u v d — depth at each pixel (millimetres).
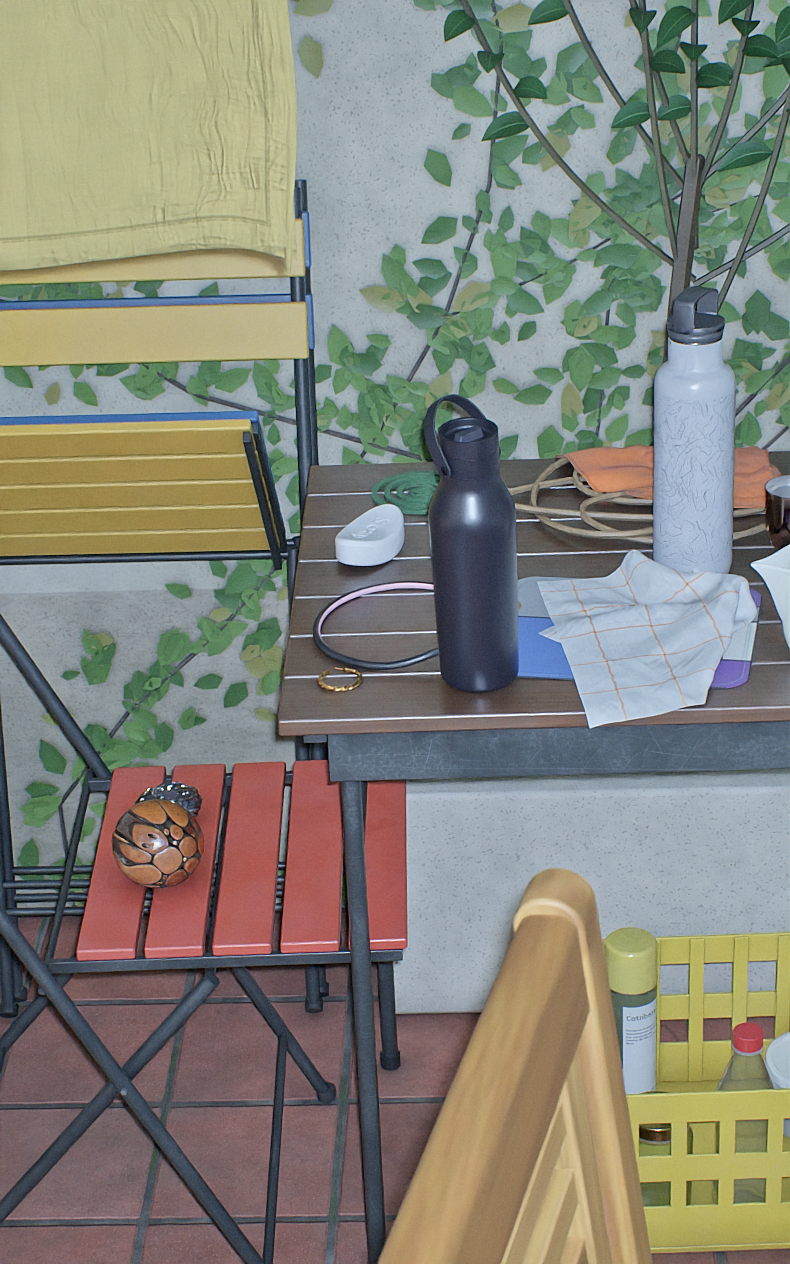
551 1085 1197
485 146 2661
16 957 2912
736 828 2759
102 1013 2912
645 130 2649
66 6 1750
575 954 1251
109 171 1803
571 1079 1250
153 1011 2912
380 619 2198
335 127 2655
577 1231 1281
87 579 2905
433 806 2755
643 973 2568
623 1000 2583
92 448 2475
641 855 2778
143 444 2467
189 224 1813
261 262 2651
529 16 2592
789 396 2775
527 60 2613
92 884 2319
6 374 2786
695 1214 2474
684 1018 2702
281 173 1787
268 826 2404
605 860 2782
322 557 2323
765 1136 2647
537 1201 1195
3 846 2874
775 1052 2644
